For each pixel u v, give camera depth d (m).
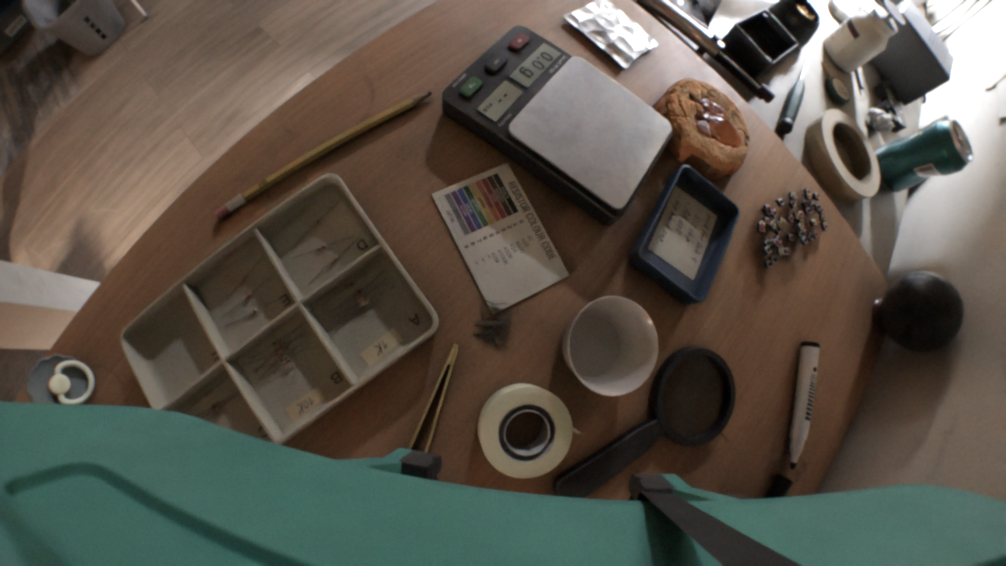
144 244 0.204
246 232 0.198
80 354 0.182
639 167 0.233
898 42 0.340
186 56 1.008
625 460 0.213
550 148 0.226
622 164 0.231
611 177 0.228
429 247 0.230
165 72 0.987
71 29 0.788
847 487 0.227
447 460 0.209
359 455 0.202
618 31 0.278
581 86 0.239
